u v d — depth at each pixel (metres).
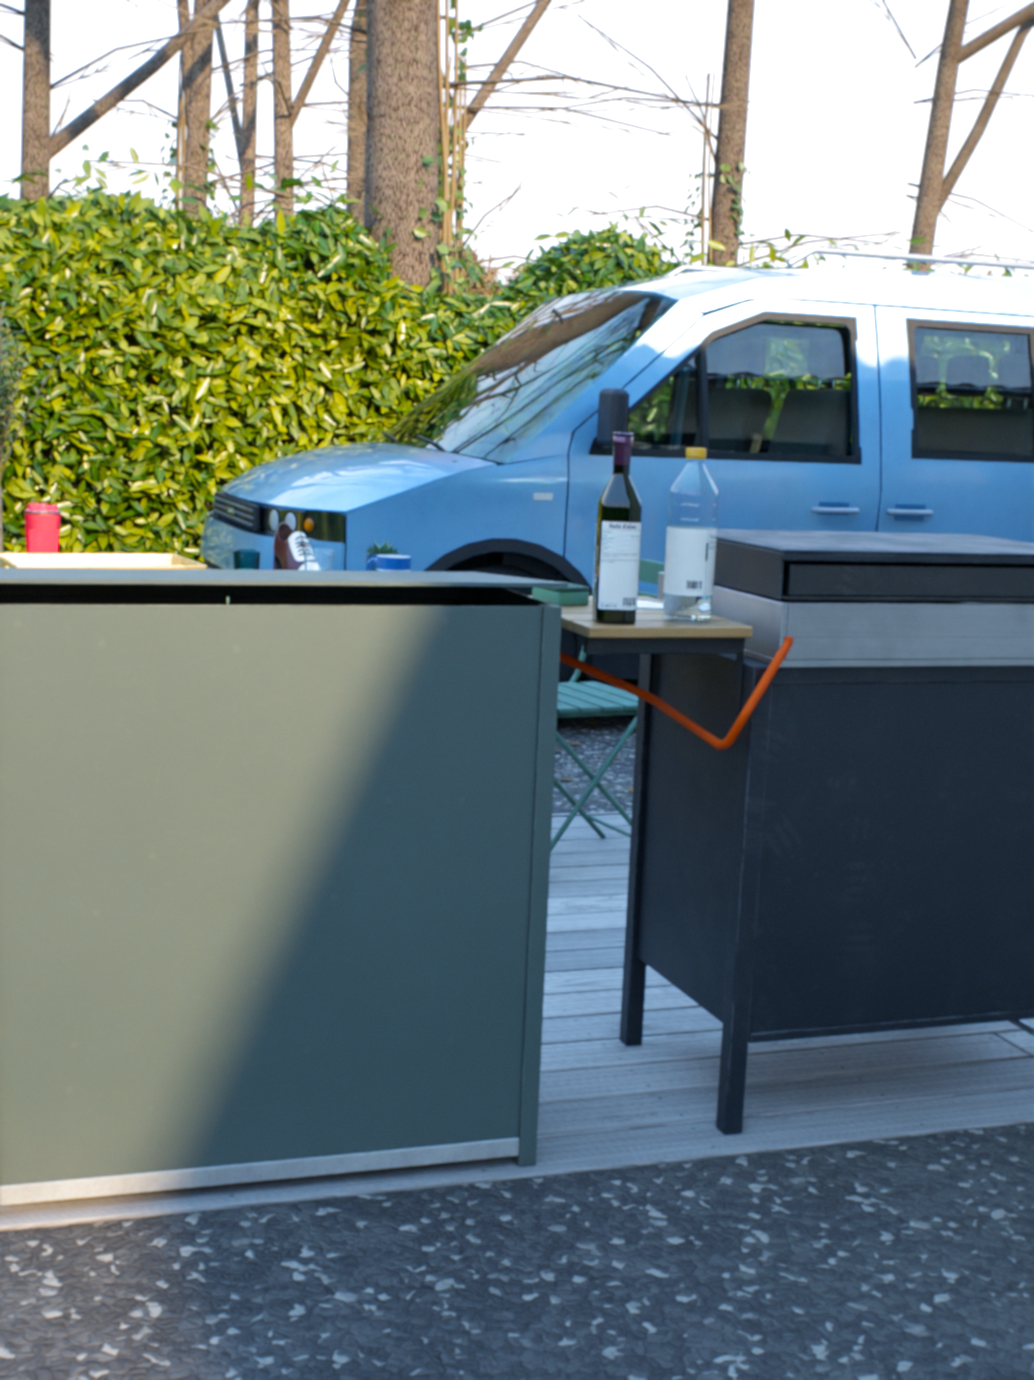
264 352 9.169
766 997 3.010
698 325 6.555
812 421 7.126
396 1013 2.755
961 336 8.671
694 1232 2.669
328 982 2.711
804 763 2.959
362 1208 2.703
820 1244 2.646
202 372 8.989
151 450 8.887
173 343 8.964
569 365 9.638
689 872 3.172
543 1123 3.043
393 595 3.077
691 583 2.876
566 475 6.372
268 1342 2.304
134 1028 2.625
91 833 2.558
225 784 2.610
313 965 2.699
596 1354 2.310
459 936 2.768
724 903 3.039
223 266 9.153
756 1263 2.578
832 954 3.038
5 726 2.495
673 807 3.234
